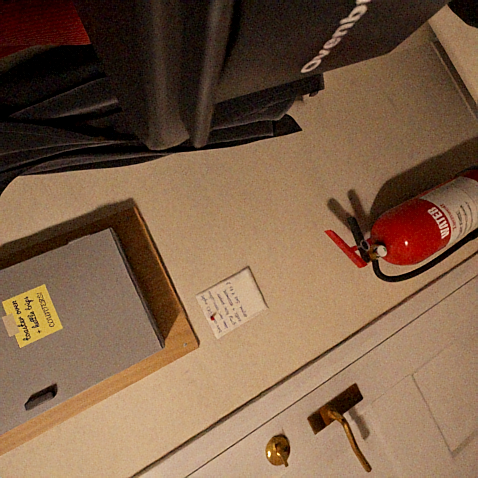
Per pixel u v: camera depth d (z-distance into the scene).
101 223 0.648
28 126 0.422
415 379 0.776
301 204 0.785
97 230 0.643
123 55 0.092
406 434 0.727
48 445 0.553
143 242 0.661
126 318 0.547
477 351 0.830
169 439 0.603
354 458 0.689
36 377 0.495
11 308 0.507
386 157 0.886
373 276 0.793
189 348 0.638
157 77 0.077
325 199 0.806
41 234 0.624
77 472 0.555
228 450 0.626
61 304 0.526
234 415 0.629
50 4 0.293
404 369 0.761
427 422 0.747
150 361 0.615
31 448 0.546
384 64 0.965
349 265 0.782
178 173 0.723
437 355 0.806
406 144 0.916
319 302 0.741
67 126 0.474
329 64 0.117
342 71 0.915
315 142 0.836
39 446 0.550
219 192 0.738
